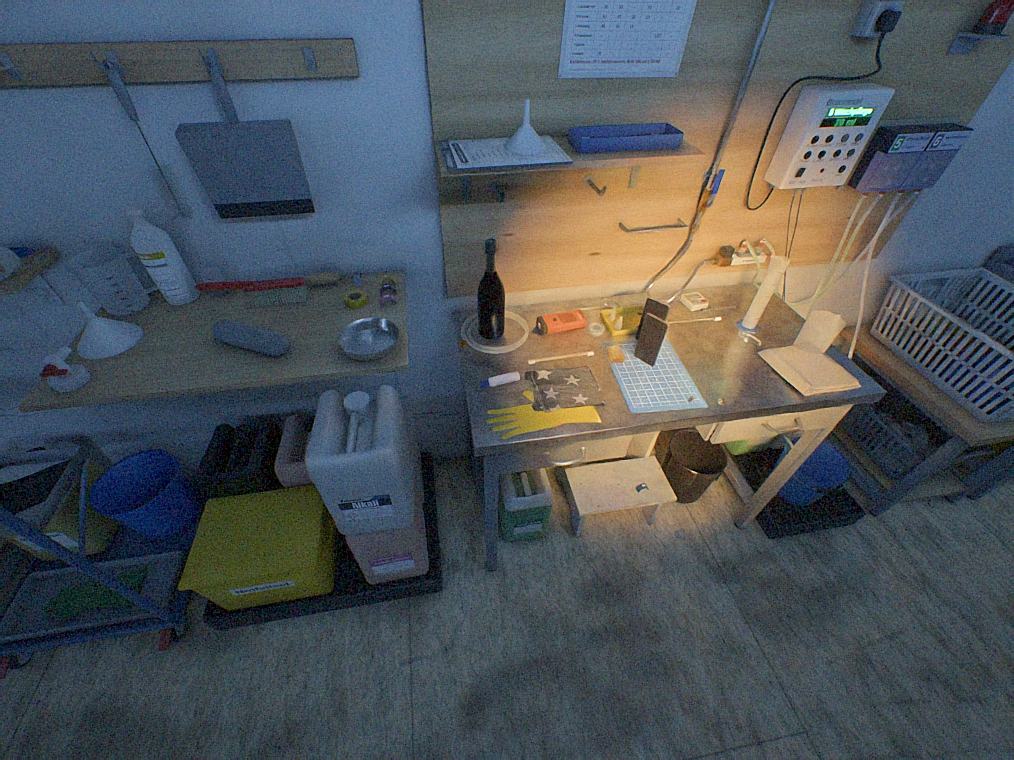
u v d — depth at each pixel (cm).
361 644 155.2
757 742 136.3
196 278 128.7
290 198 112.9
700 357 134.2
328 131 108.3
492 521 144.3
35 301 125.4
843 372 127.3
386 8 94.1
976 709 142.6
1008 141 142.7
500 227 131.8
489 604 165.0
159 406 159.9
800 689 146.3
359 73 101.2
